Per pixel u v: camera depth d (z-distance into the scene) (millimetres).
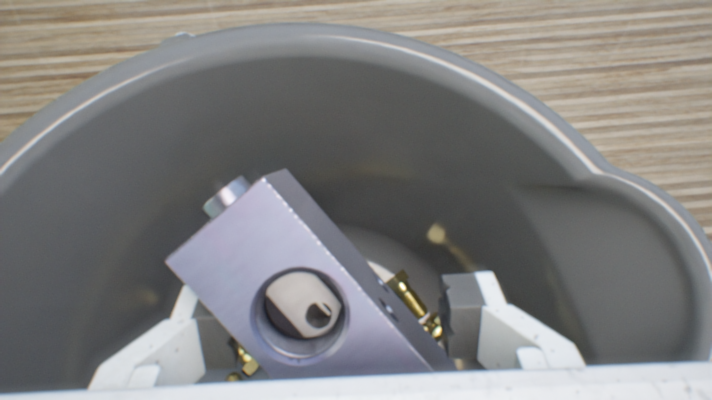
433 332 437
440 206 372
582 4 552
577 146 254
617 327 279
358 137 336
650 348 261
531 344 134
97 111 260
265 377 454
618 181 251
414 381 113
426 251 444
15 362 289
